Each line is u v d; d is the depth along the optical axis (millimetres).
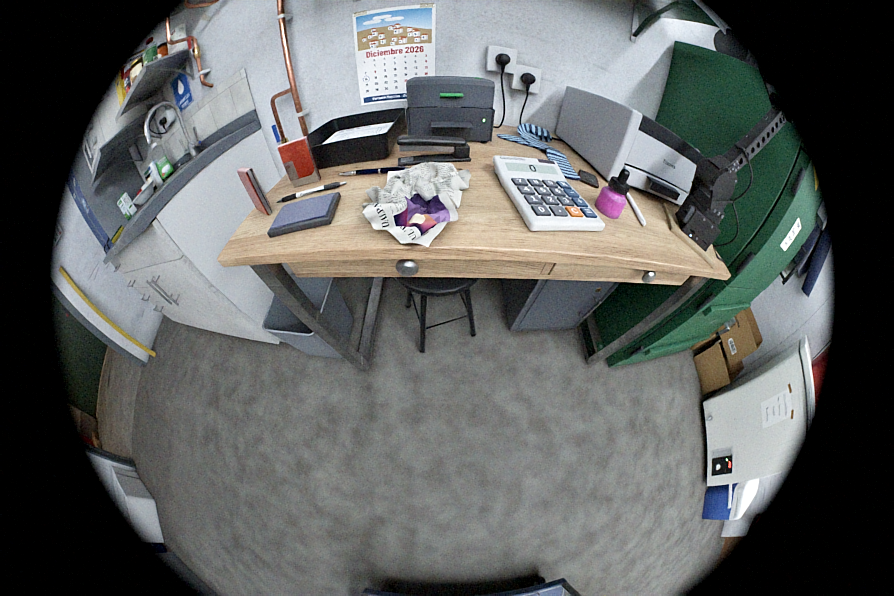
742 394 308
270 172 646
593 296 745
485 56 400
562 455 659
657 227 298
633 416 701
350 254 255
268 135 548
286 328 785
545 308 820
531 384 847
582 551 351
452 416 784
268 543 323
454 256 257
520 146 459
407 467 664
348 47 351
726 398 417
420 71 448
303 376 853
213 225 425
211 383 755
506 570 361
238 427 657
